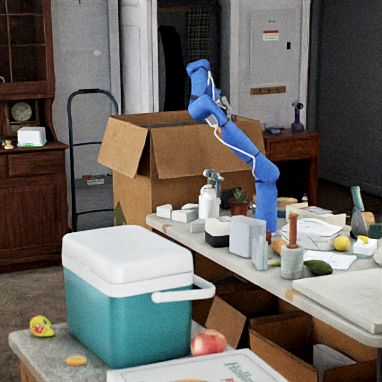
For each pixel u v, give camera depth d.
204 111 3.878
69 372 2.262
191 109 3.899
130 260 2.222
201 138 4.556
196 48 7.013
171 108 6.886
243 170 4.632
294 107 6.870
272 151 6.609
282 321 4.112
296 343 4.163
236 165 4.619
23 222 5.859
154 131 4.459
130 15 6.160
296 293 3.315
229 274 4.460
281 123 7.033
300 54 6.945
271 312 4.554
